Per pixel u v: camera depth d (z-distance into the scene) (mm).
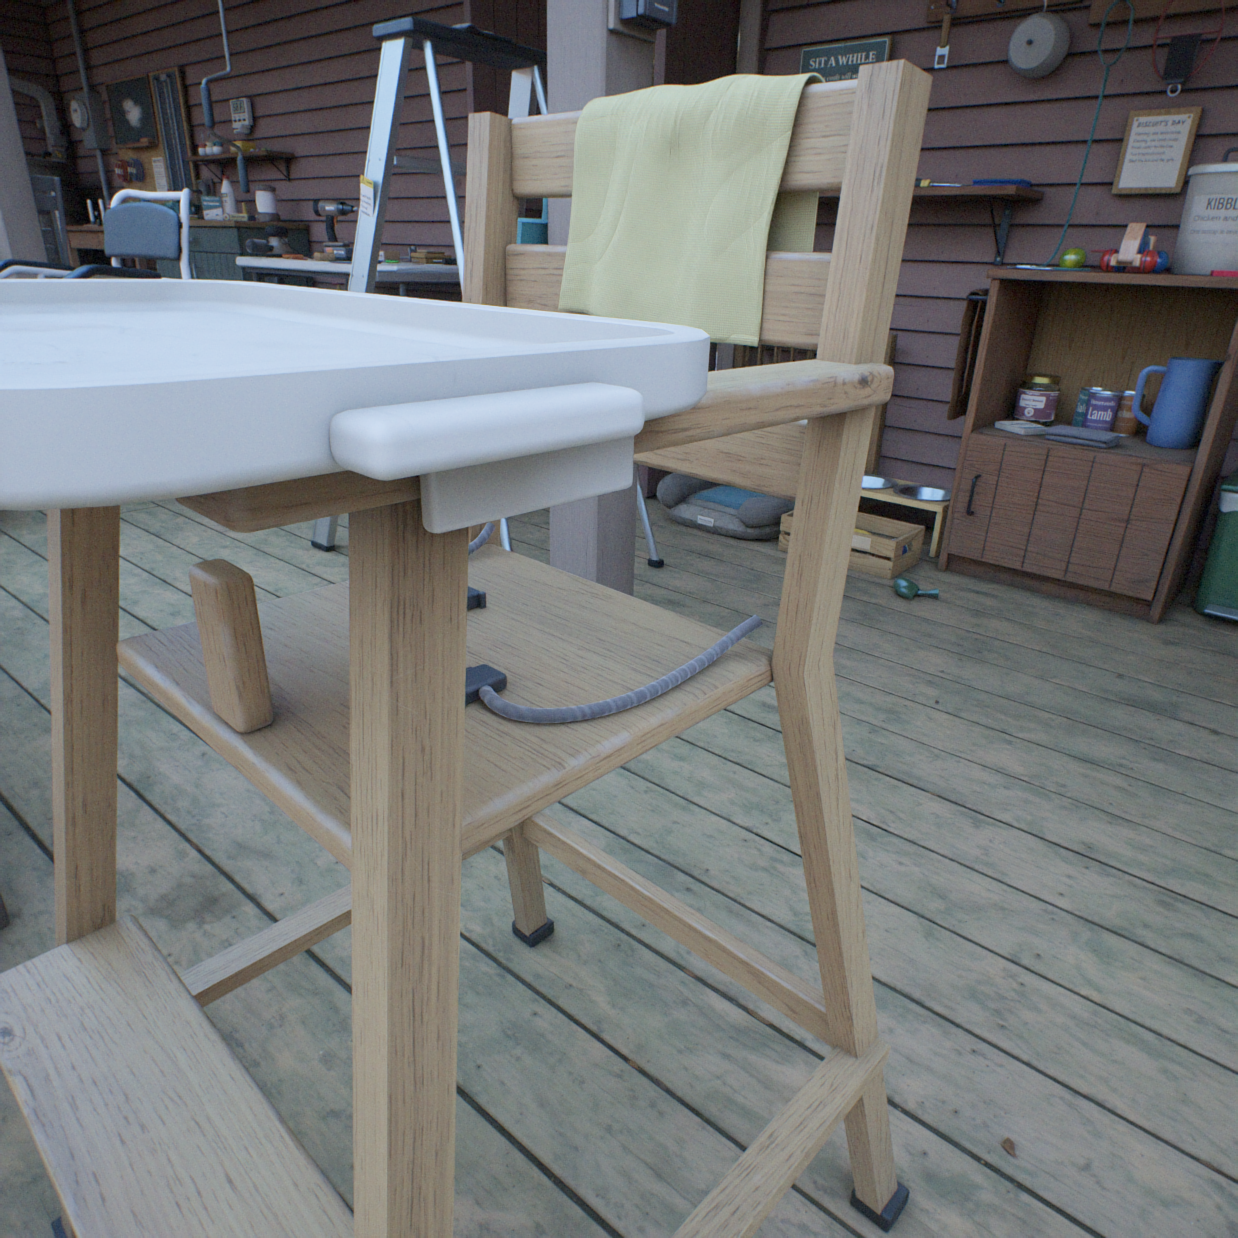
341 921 813
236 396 181
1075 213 2349
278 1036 952
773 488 537
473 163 635
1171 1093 920
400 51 1842
